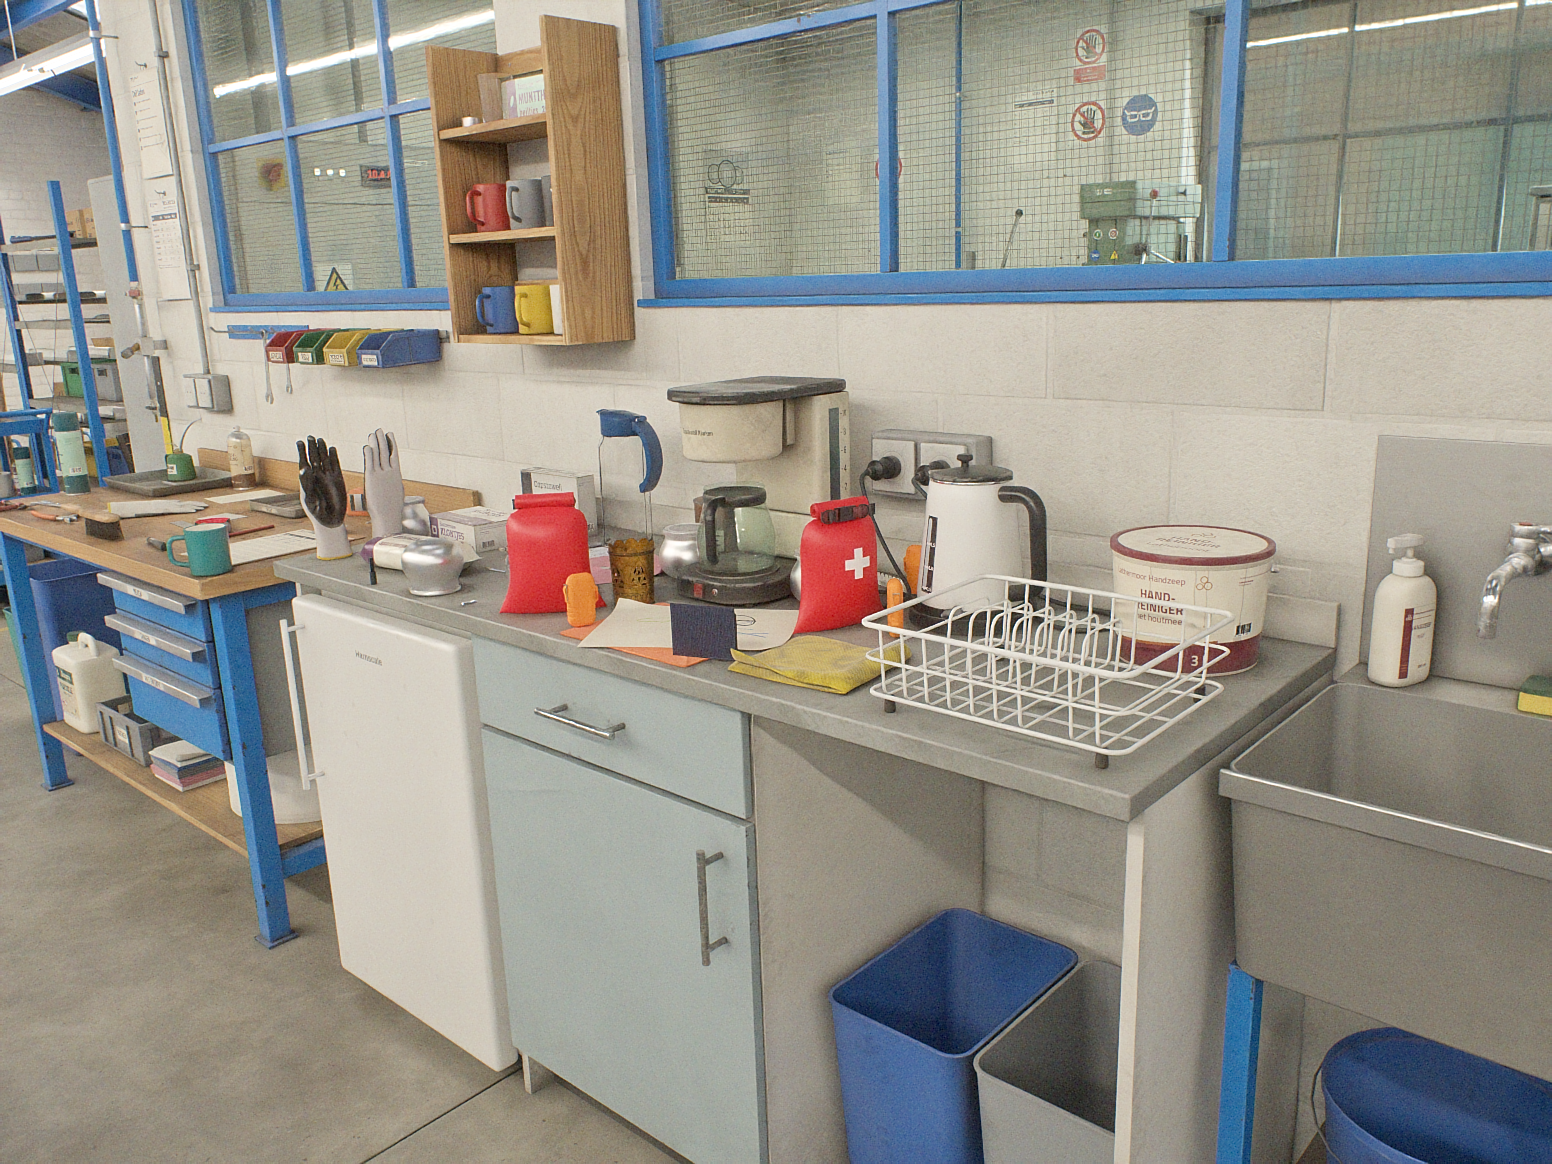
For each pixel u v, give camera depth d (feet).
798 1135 5.854
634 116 7.557
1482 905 3.734
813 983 5.769
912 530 6.732
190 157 11.564
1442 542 4.921
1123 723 4.473
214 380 11.862
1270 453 5.330
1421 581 4.849
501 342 7.976
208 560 7.993
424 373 9.661
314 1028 7.815
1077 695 4.546
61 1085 7.339
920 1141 5.494
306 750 9.147
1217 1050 4.865
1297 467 5.266
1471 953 3.796
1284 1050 5.557
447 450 9.655
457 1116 6.941
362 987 8.254
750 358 7.277
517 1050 7.172
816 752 5.532
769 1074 5.612
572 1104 7.007
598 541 7.894
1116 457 5.823
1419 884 3.848
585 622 5.913
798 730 5.411
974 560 5.562
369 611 7.201
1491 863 3.659
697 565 6.576
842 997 5.801
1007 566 5.608
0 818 11.151
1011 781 4.165
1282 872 4.153
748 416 6.019
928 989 6.353
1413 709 4.850
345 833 7.769
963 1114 5.347
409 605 6.625
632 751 5.666
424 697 6.742
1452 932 3.818
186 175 11.692
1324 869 4.048
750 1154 5.698
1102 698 4.736
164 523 9.947
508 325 8.206
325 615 7.333
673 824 5.573
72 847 10.511
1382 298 4.902
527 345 8.694
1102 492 5.910
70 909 9.447
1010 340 6.076
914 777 6.169
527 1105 7.013
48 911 9.428
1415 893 3.864
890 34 6.334
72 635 11.434
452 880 6.958
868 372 6.711
